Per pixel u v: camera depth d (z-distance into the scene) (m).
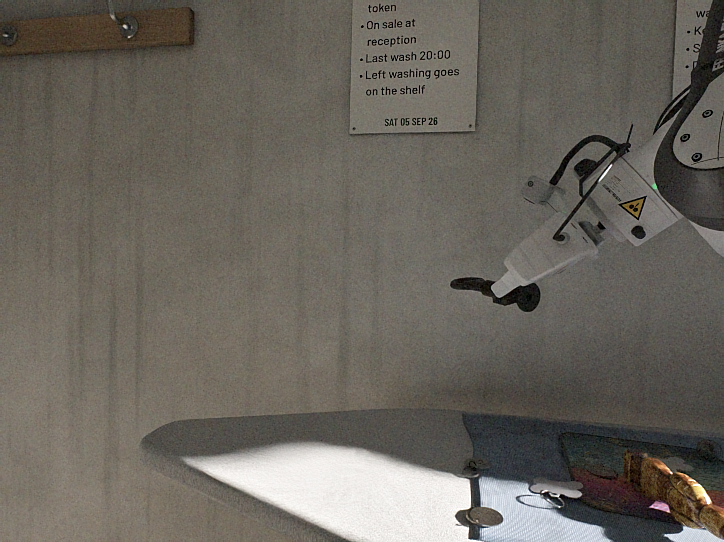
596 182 0.400
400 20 0.742
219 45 0.805
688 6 0.667
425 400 0.756
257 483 0.470
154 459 0.541
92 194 0.859
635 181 0.442
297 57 0.780
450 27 0.728
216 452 0.540
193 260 0.825
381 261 0.763
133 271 0.848
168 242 0.833
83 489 0.879
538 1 0.708
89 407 0.872
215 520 0.831
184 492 0.841
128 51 0.838
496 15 0.720
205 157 0.816
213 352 0.823
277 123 0.790
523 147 0.718
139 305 0.847
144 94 0.834
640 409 0.697
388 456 0.542
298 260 0.789
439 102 0.734
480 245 0.734
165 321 0.838
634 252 0.693
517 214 0.722
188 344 0.831
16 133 0.886
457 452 0.558
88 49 0.843
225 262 0.814
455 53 0.728
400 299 0.759
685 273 0.681
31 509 0.902
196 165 0.819
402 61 0.743
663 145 0.357
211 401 0.826
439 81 0.733
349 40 0.763
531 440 0.599
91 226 0.861
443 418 0.674
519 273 0.457
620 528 0.406
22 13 0.876
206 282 0.822
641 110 0.686
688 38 0.668
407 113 0.744
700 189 0.323
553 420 0.678
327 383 0.786
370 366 0.771
